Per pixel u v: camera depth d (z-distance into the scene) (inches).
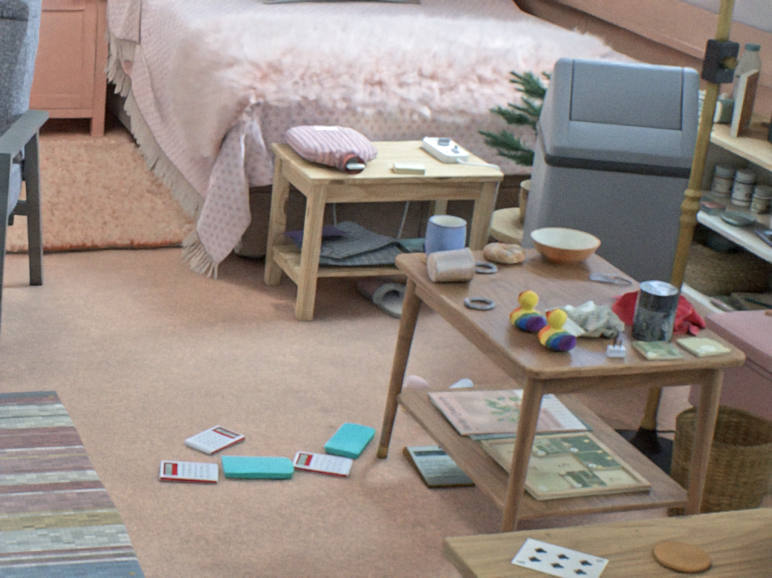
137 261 190.17
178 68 196.25
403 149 179.06
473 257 136.73
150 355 163.50
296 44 183.44
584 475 125.11
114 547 126.27
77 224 198.39
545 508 120.77
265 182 182.69
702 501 129.33
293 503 134.40
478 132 186.11
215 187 182.84
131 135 243.56
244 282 184.59
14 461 139.83
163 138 213.73
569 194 154.66
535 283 131.06
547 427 133.49
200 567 124.05
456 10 218.92
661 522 74.15
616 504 121.63
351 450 142.78
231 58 184.42
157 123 216.81
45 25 234.93
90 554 125.13
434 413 136.55
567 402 139.45
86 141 239.50
